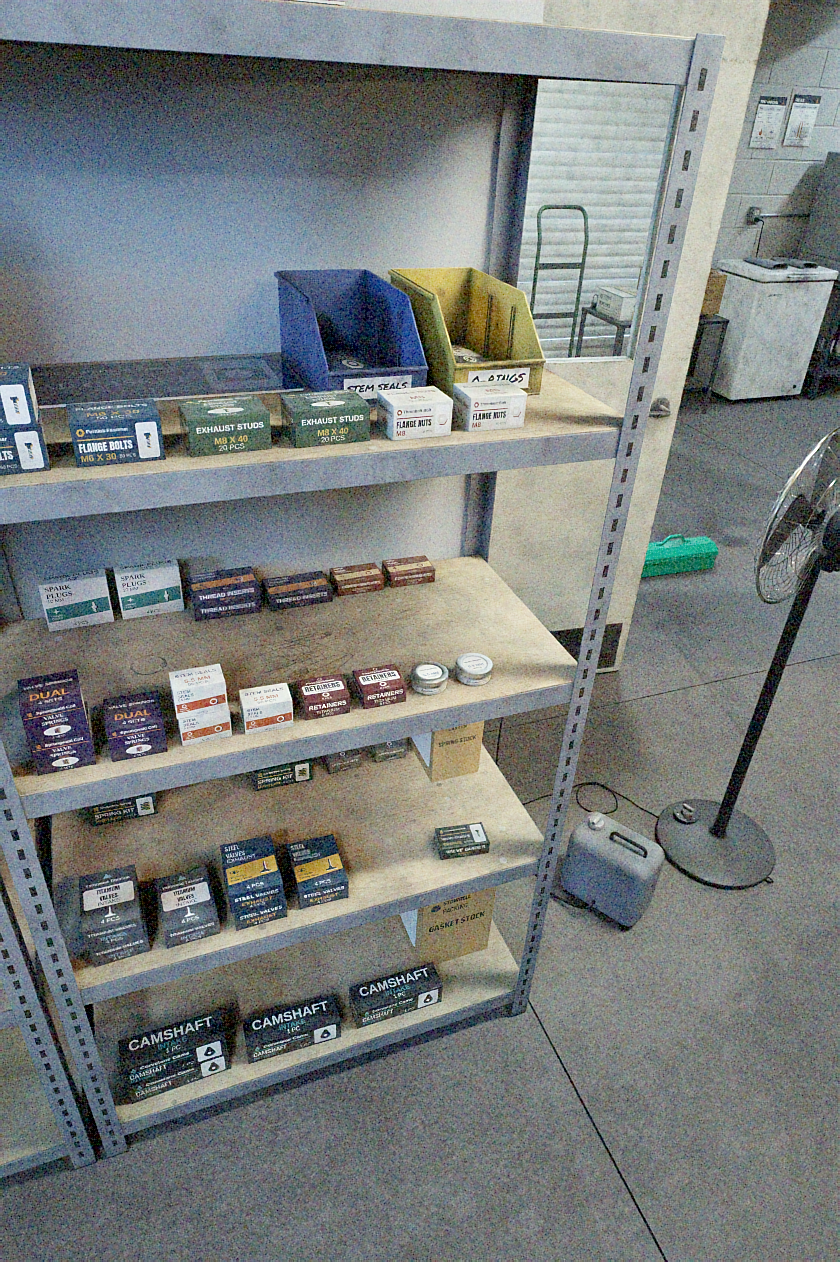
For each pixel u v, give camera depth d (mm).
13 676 1283
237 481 952
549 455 1090
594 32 834
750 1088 1768
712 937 2081
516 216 1342
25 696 1072
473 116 1259
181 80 1104
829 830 2409
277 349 1339
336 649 1387
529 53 823
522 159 1296
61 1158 1587
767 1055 1831
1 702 1230
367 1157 1616
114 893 1357
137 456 928
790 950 2061
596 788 2504
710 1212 1568
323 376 1097
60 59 1047
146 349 1267
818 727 2804
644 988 1953
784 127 5368
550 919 2101
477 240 1362
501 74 1229
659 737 2718
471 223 1344
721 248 5675
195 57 1096
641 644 3171
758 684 2993
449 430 1050
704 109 915
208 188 1182
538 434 1074
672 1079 1776
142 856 1540
